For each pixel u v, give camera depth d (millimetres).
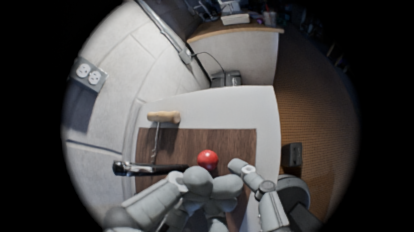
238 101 161
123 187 172
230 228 92
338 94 443
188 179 56
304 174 525
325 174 382
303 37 871
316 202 313
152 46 269
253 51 484
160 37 289
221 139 150
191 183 54
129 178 208
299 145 478
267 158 119
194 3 442
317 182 408
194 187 53
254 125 141
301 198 313
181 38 442
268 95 145
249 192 110
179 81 500
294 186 381
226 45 482
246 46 458
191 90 625
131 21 113
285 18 1135
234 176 67
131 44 171
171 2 215
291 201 343
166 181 51
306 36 844
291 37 996
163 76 381
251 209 99
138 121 259
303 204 278
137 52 212
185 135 174
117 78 172
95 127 118
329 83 542
